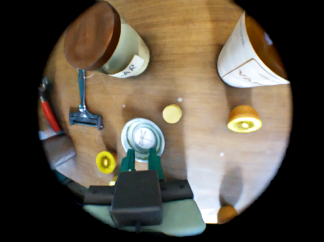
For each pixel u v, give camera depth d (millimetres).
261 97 181
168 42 209
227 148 209
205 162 223
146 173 87
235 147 204
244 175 206
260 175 197
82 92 272
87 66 119
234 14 171
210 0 177
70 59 125
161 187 98
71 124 297
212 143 215
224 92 197
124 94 248
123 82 245
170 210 76
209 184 228
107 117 269
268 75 74
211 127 211
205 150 220
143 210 59
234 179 212
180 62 209
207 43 192
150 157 156
